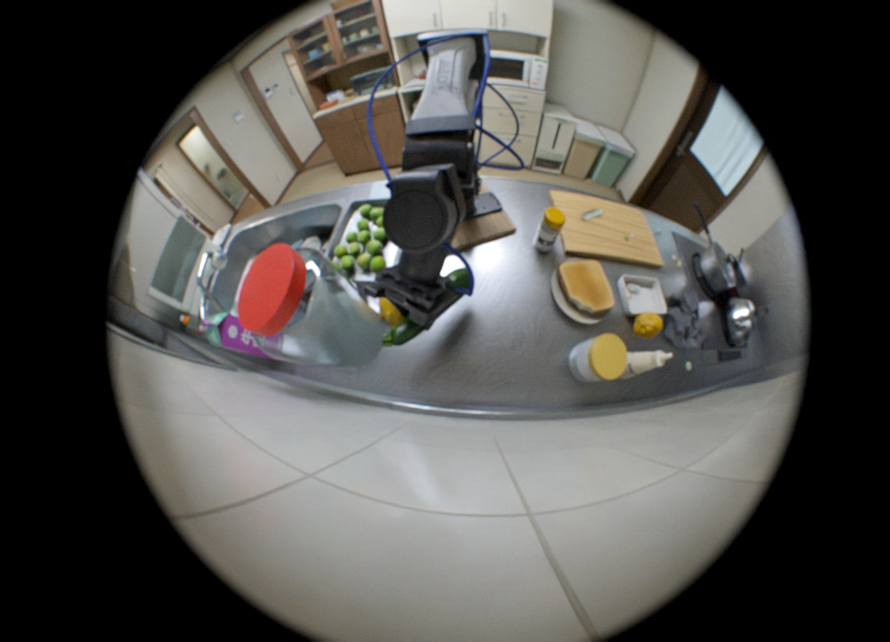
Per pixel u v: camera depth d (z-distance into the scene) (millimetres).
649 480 63
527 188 557
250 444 70
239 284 735
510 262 486
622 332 425
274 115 1130
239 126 748
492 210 503
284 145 1525
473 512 67
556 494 78
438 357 433
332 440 128
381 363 435
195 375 120
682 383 370
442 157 187
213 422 65
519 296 461
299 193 1883
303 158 2025
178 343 279
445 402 408
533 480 98
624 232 482
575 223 491
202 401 79
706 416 127
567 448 154
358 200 533
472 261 490
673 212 1020
